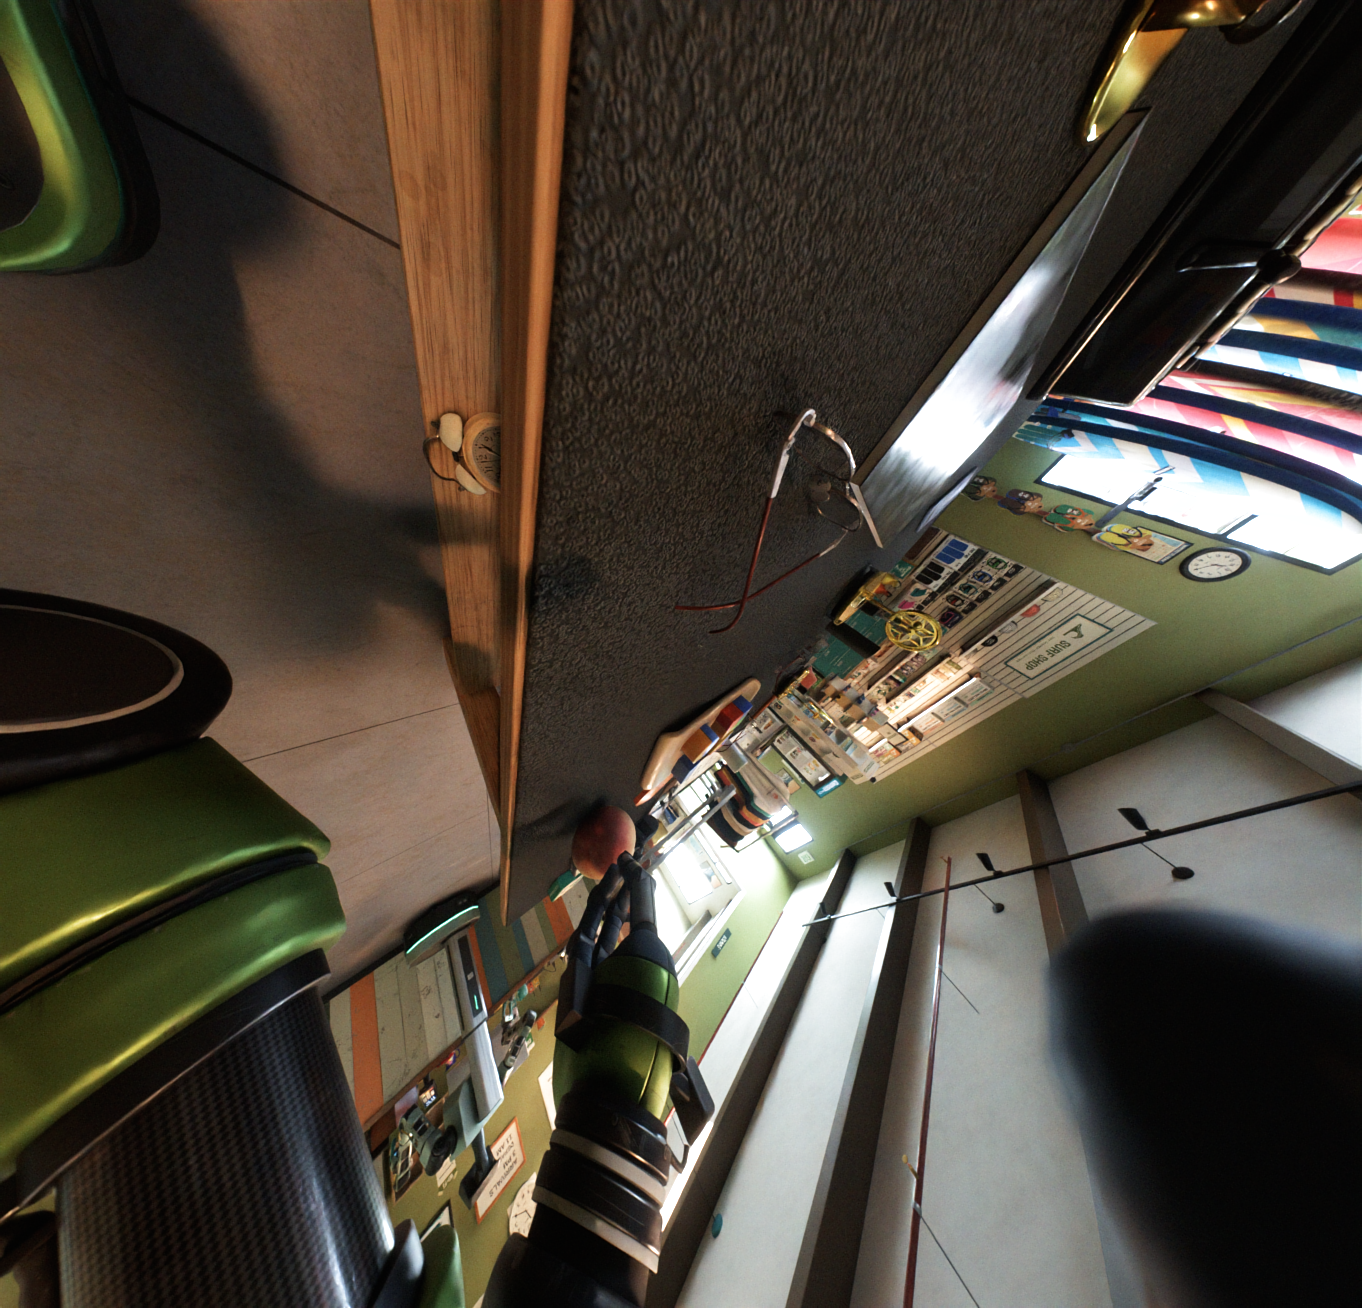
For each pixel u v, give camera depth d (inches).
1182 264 9.16
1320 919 57.60
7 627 4.43
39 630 4.63
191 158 13.62
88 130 9.36
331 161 15.43
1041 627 129.14
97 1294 2.92
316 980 4.75
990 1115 68.58
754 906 225.06
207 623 23.71
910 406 7.18
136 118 12.61
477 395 17.37
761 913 223.18
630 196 2.37
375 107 15.22
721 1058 148.89
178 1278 3.03
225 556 22.00
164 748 4.96
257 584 23.97
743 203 2.83
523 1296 3.92
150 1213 3.16
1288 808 72.80
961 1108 72.93
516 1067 97.60
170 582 21.25
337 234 16.75
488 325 15.85
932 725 156.11
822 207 3.26
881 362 5.63
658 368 3.33
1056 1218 53.17
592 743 9.36
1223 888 70.14
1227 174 8.13
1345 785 61.61
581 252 2.41
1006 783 146.59
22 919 3.47
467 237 13.71
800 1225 77.48
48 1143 3.19
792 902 228.54
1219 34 5.32
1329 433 75.84
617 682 7.68
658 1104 5.83
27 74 8.03
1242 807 79.26
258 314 16.88
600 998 6.56
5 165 8.46
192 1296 3.01
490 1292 4.24
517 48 2.07
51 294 13.71
